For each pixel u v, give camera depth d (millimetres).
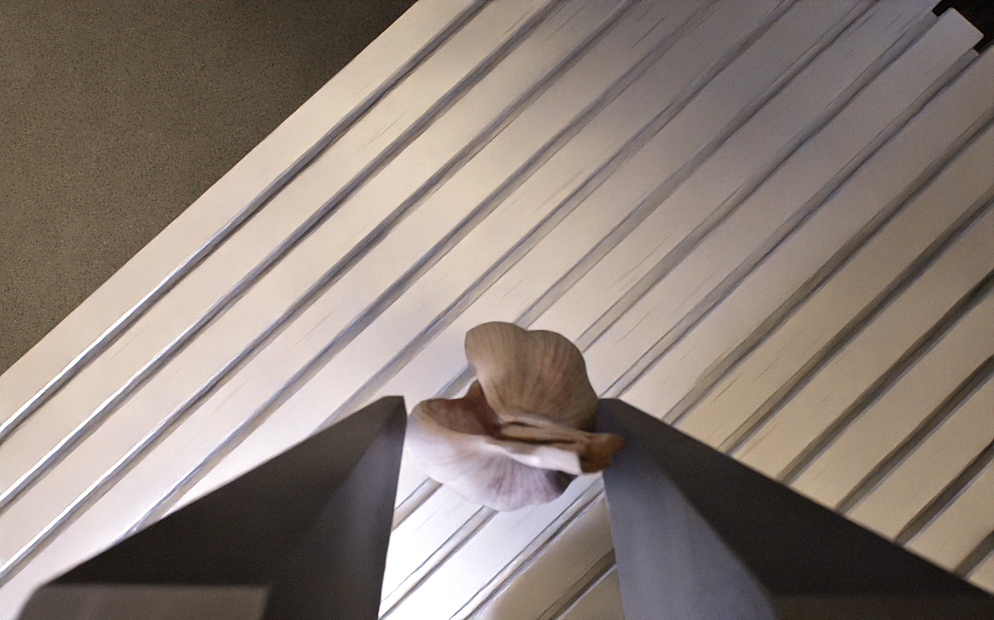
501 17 402
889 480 360
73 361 393
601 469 115
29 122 1190
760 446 365
